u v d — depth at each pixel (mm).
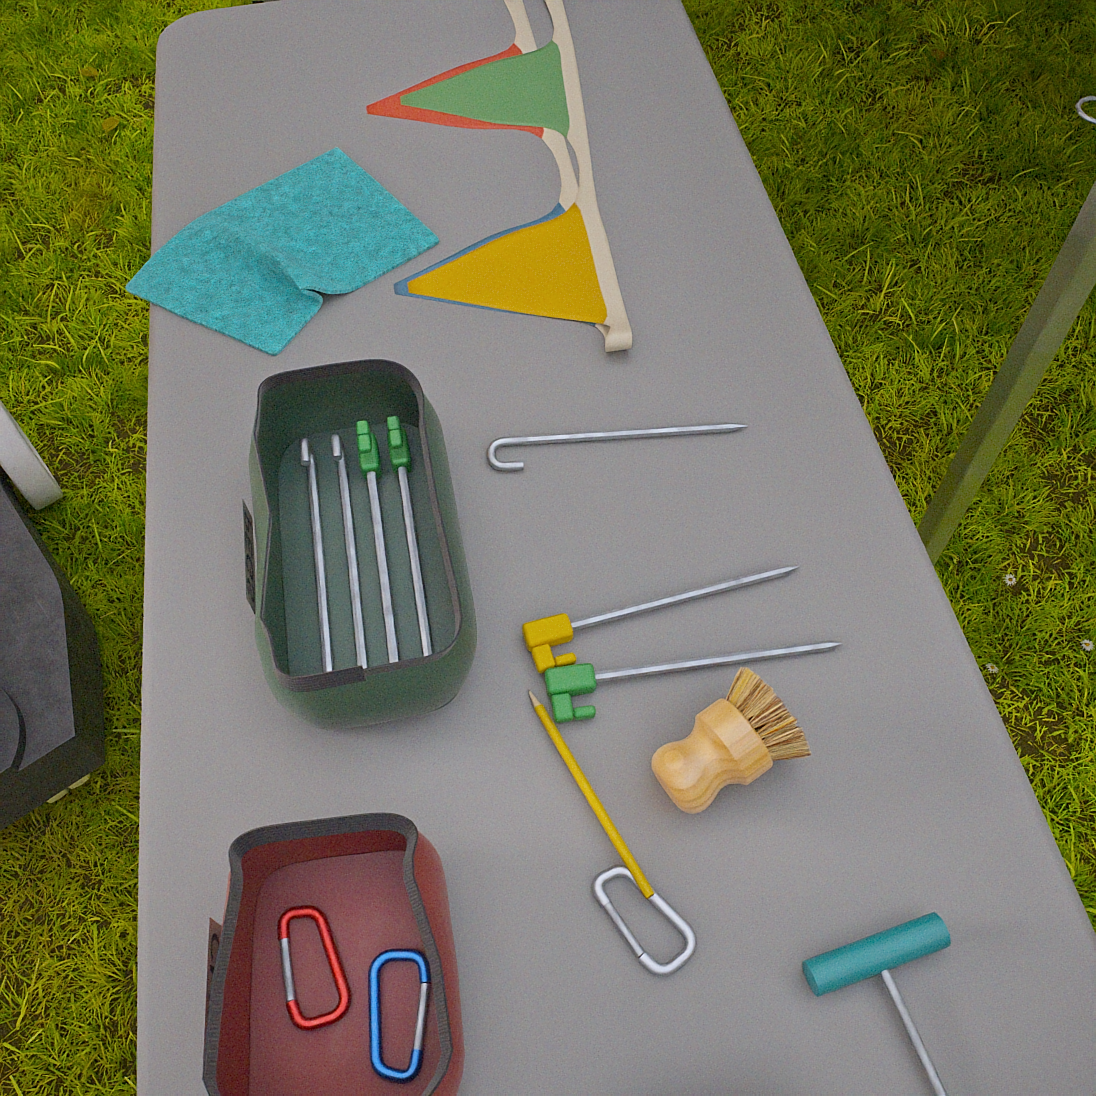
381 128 1117
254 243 987
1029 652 1577
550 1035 649
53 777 1397
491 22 1215
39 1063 1305
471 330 961
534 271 999
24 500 1748
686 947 668
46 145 2256
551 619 783
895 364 1875
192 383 933
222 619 807
